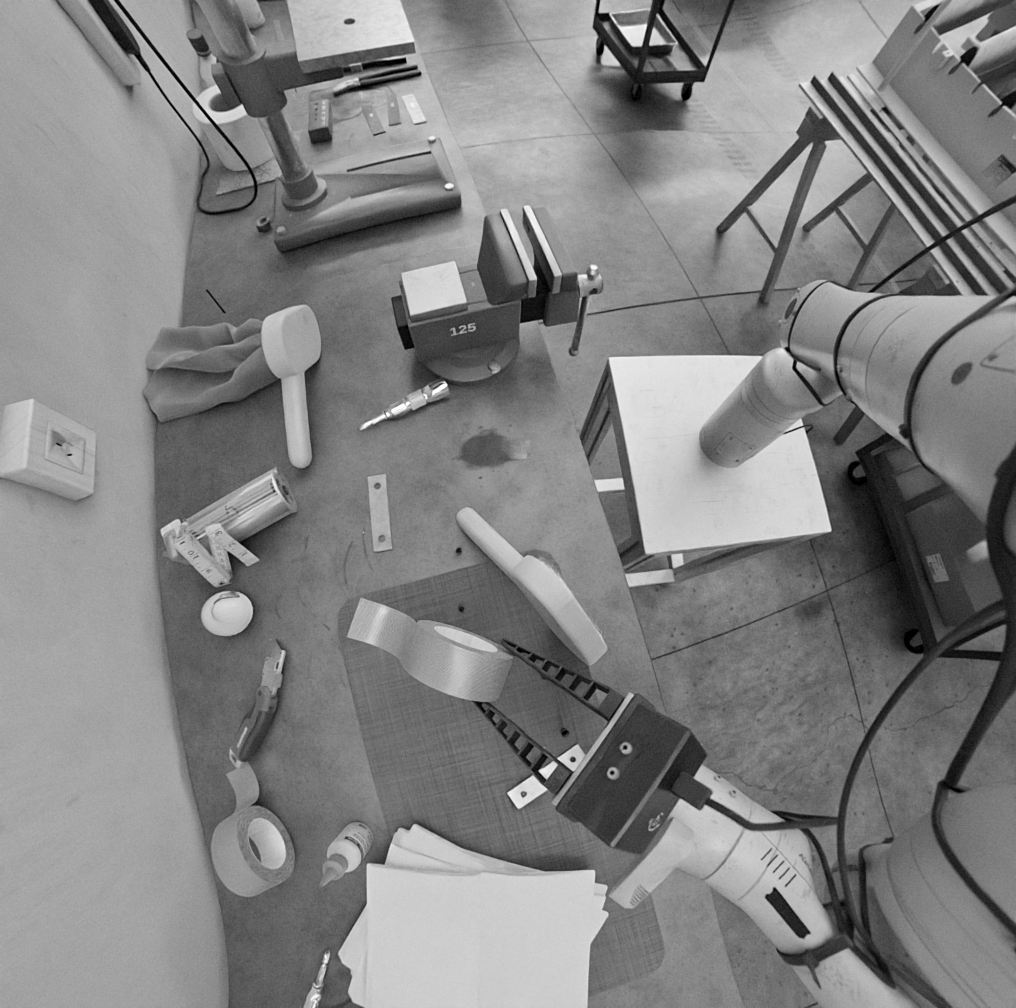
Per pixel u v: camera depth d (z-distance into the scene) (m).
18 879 0.283
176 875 0.391
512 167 1.873
